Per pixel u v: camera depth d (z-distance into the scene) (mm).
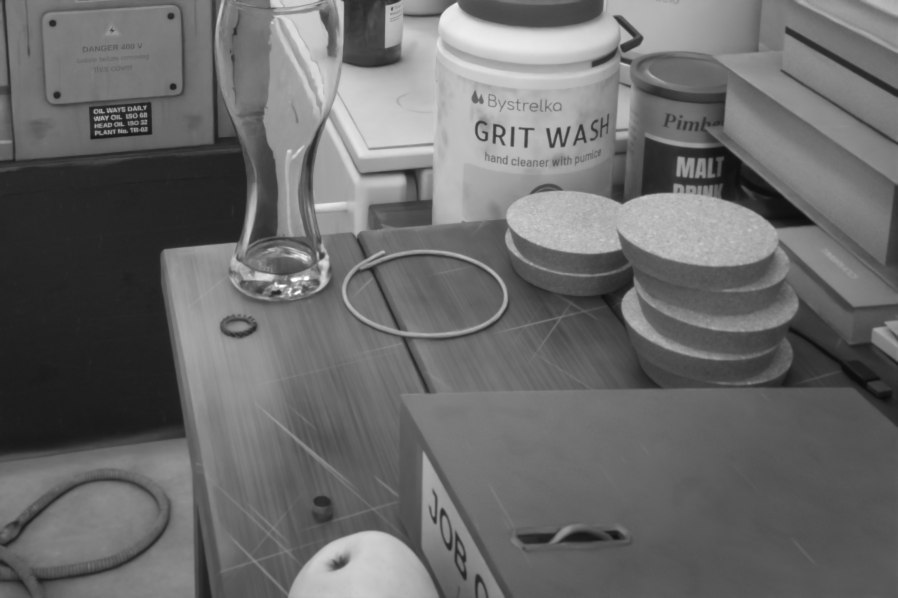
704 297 885
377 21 1505
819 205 1088
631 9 1454
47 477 2213
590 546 678
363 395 910
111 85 2136
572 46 1133
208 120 2193
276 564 766
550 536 746
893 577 695
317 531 790
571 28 1145
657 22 1439
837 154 1059
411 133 1354
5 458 2249
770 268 907
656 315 901
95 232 2162
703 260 874
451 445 740
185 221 2185
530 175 1158
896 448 805
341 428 877
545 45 1131
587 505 709
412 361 950
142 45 2126
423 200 1330
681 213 933
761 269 885
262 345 964
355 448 858
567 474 731
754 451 778
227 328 980
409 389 916
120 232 2170
